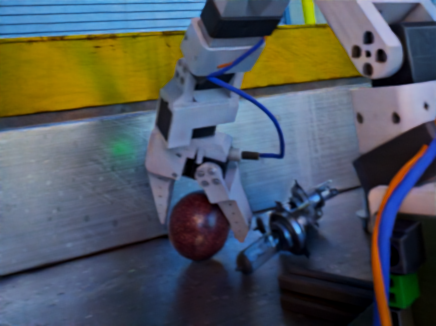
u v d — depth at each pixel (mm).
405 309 140
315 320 293
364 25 215
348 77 741
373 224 149
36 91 536
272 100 593
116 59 584
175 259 429
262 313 310
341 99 641
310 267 377
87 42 572
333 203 559
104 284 389
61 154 473
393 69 209
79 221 468
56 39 557
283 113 596
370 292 277
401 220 144
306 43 716
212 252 408
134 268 418
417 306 141
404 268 130
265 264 393
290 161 587
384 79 221
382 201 146
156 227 499
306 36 719
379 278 129
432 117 201
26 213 449
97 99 564
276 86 684
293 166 587
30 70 538
